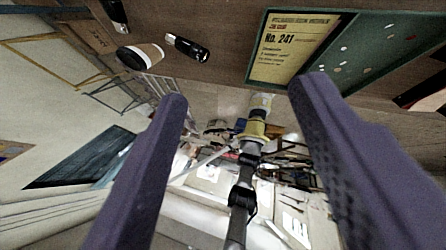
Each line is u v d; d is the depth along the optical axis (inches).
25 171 47.57
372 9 5.37
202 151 203.95
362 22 6.23
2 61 35.47
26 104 42.11
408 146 52.12
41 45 40.66
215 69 12.00
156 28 9.75
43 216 58.31
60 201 62.81
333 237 96.52
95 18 36.87
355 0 5.72
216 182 317.27
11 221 48.91
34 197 52.80
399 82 8.46
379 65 7.76
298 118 1.99
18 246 53.71
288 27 7.11
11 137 41.68
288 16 6.63
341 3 5.92
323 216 113.40
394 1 5.44
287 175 195.37
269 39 8.03
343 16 6.22
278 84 11.40
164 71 14.48
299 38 7.49
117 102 72.16
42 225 59.25
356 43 7.07
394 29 6.14
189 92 60.88
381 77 7.79
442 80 7.10
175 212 137.22
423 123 39.03
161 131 2.06
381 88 9.19
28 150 46.33
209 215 158.41
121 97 73.36
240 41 8.88
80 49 49.39
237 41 8.94
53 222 63.29
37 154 48.96
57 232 66.94
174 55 11.80
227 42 9.21
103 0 7.78
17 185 46.93
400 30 6.12
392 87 8.90
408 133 44.99
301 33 7.22
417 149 52.31
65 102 51.13
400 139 49.35
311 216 125.61
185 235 92.32
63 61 46.49
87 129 62.48
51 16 40.26
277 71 10.07
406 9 5.55
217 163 186.05
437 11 5.37
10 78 37.60
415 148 52.05
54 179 62.31
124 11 8.89
